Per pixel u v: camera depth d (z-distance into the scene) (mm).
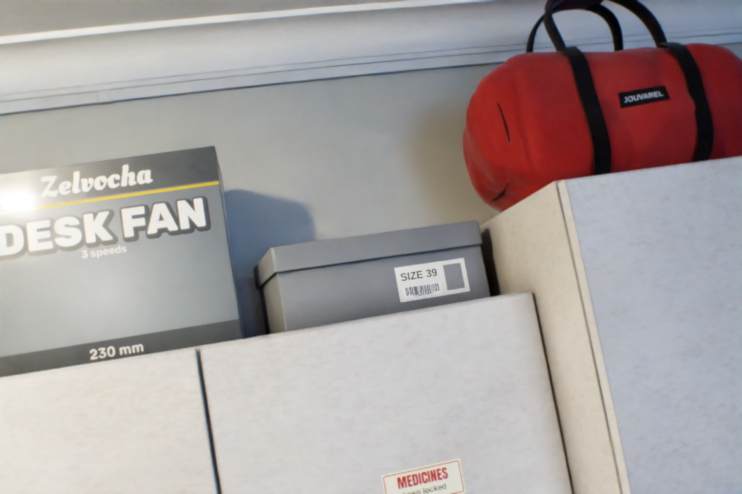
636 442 788
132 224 1023
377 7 1315
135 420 829
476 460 894
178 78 1302
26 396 812
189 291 1018
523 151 1016
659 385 806
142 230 1023
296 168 1320
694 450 799
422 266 1024
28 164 1232
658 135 1014
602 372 803
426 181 1361
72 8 1135
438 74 1407
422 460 882
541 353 936
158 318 1005
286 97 1341
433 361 908
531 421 916
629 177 847
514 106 1014
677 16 1515
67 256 1001
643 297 822
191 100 1307
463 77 1416
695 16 1525
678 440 798
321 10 1293
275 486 845
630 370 802
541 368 932
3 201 1001
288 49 1340
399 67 1381
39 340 975
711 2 1516
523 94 1013
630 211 839
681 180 860
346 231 1315
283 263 963
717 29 1543
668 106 1018
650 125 1015
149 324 1002
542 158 1009
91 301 995
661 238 840
